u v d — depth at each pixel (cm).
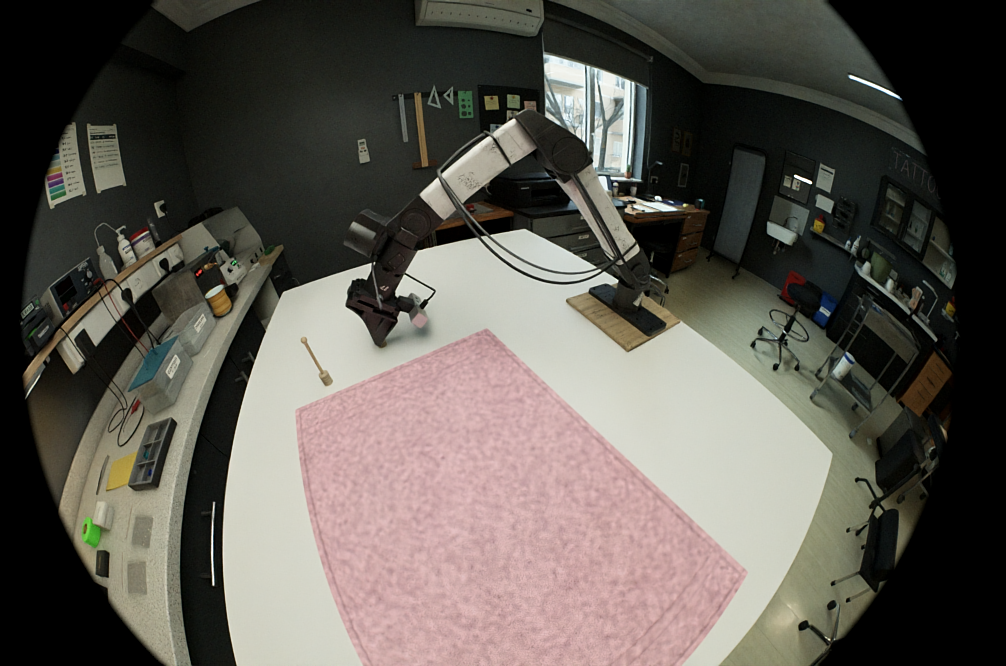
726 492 23.7
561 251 86.9
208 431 36.7
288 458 31.8
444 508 27.6
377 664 11.6
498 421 37.5
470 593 19.4
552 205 163.9
